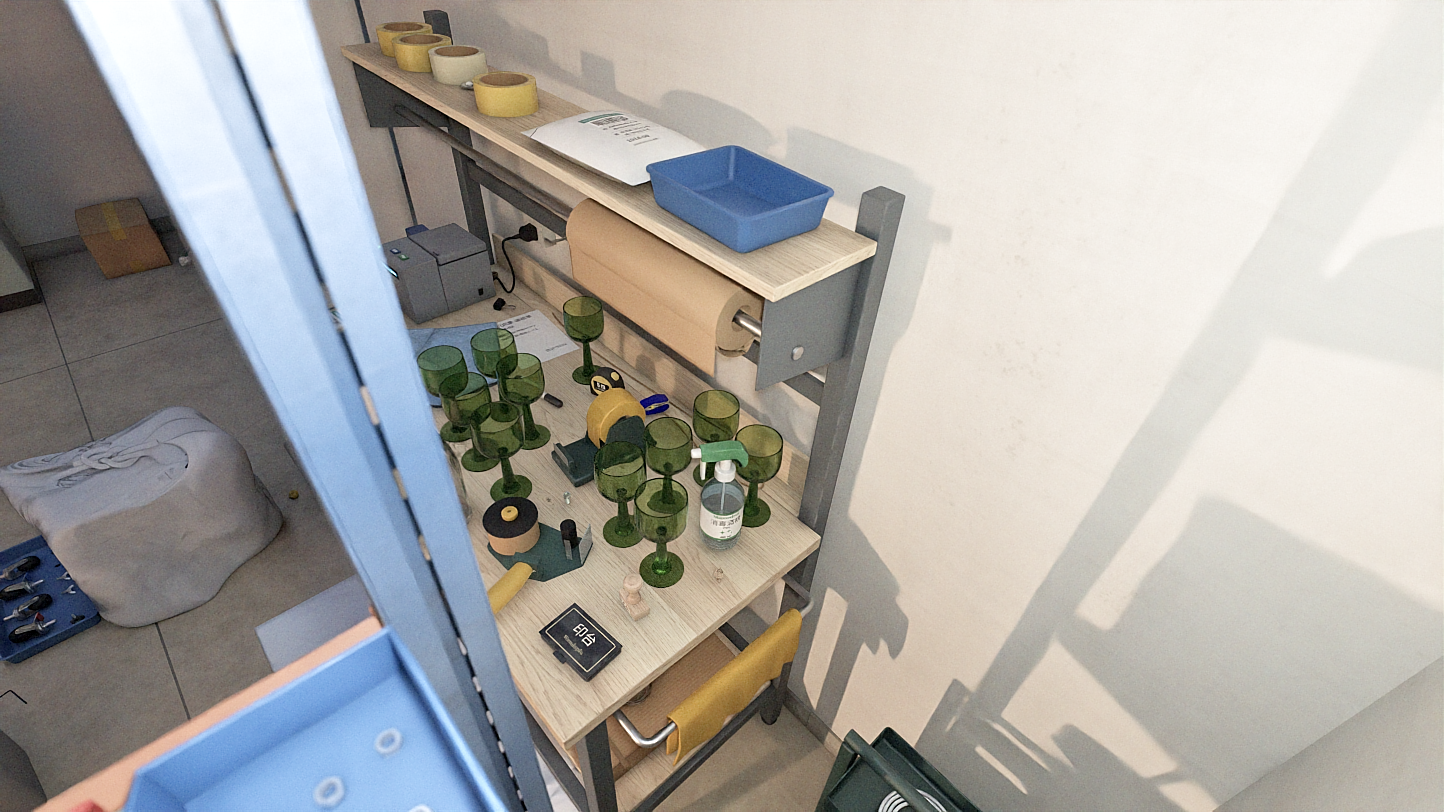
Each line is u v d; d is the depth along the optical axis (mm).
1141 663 899
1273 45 551
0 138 2949
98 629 1819
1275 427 666
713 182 918
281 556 2029
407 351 258
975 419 930
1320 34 528
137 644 1793
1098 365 771
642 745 977
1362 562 660
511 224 1766
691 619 1041
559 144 946
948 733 1290
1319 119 549
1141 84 628
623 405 1223
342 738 304
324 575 1987
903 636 1264
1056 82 680
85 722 1634
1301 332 618
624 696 949
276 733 295
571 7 1200
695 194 780
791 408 1222
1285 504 689
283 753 298
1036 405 851
